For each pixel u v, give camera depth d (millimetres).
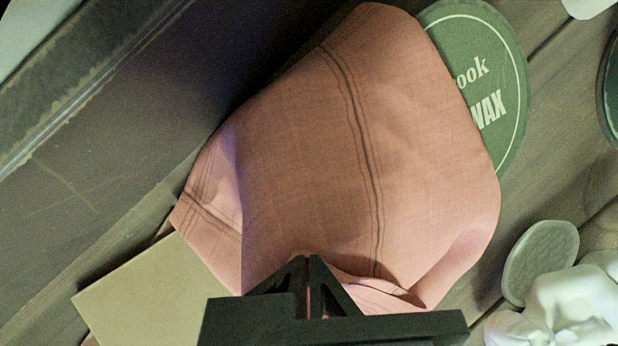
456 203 157
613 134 215
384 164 142
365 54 148
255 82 178
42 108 101
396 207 149
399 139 146
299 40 179
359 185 137
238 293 192
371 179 140
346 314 109
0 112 100
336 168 134
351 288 164
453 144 152
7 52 95
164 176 185
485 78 164
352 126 136
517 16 201
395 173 146
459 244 192
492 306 233
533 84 209
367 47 150
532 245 222
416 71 146
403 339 76
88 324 191
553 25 205
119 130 126
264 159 129
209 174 184
